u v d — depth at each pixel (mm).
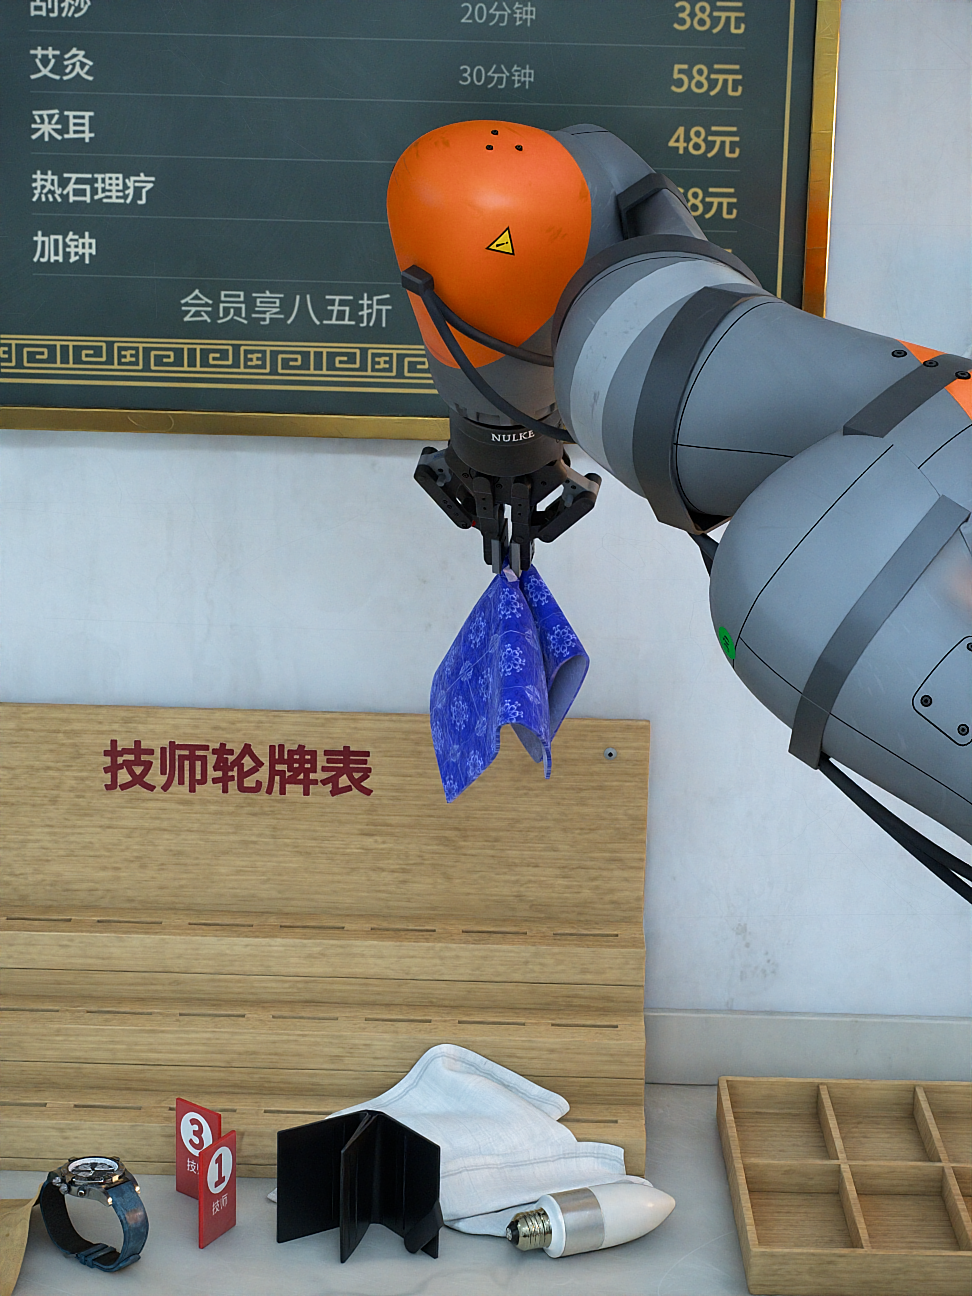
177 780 2282
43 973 2257
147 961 2253
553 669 2055
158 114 2177
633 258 1686
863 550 1486
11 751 2279
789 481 1521
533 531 2027
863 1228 2029
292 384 2224
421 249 1784
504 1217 2069
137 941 2249
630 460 1653
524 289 1785
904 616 1473
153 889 2304
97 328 2217
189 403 2229
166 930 2259
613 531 2258
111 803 2288
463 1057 2199
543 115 2172
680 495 1655
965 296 2209
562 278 1791
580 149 1818
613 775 2275
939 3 2157
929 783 1475
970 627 1475
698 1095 2331
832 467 1515
